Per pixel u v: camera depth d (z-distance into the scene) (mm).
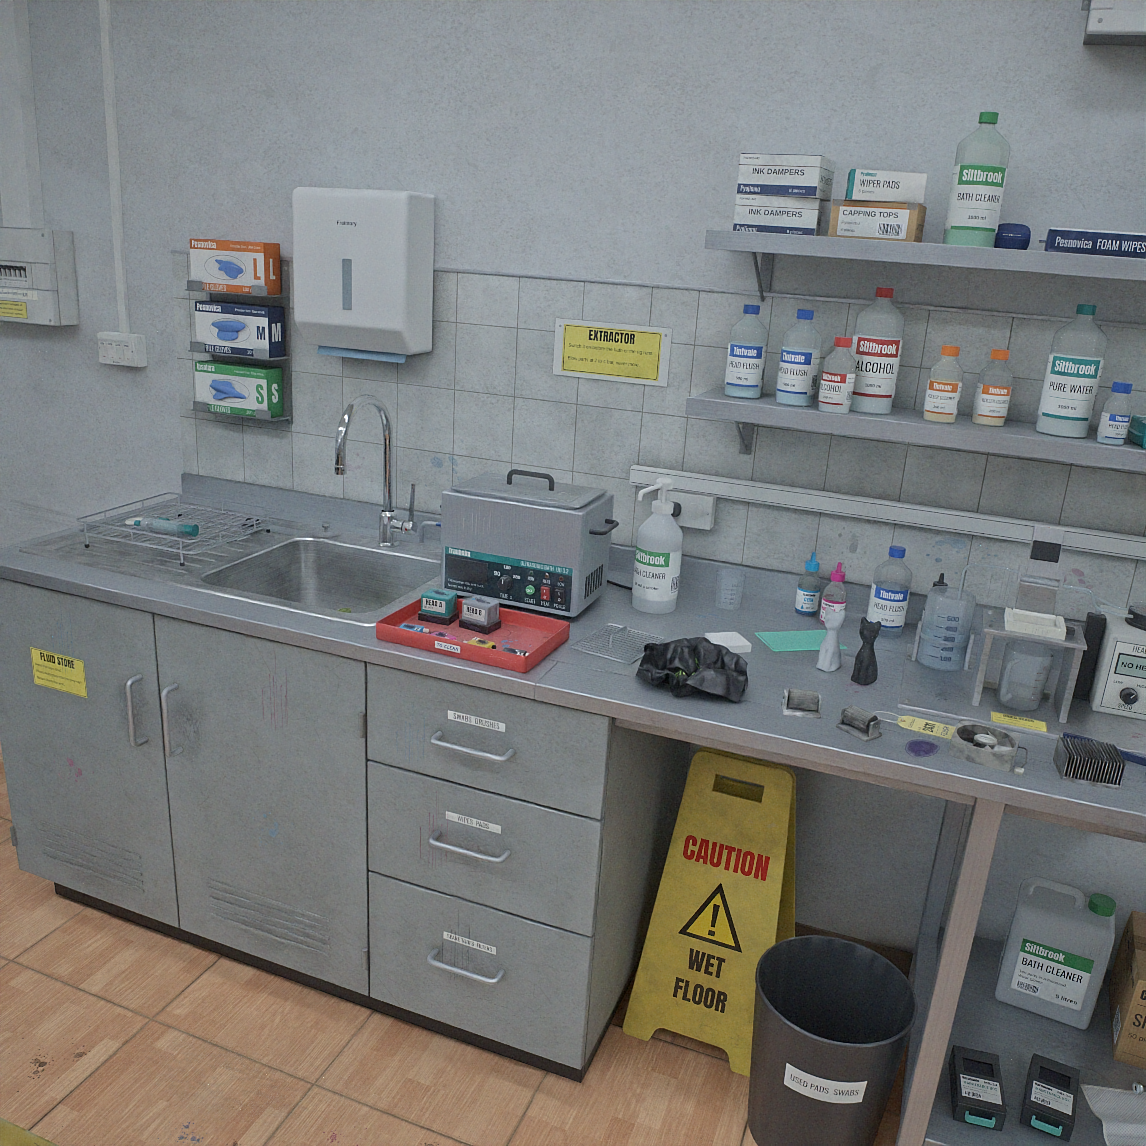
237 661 1872
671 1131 1853
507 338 2187
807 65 1832
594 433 2175
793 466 2040
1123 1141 1659
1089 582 1896
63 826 2197
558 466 2227
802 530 2070
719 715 1566
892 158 1824
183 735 1979
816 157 1719
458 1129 1828
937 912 2150
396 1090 1904
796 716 1579
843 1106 1698
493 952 1843
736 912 1994
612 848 1780
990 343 1844
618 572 2231
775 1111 1764
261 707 1882
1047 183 1746
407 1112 1856
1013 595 1953
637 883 2027
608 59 1955
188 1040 1985
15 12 2377
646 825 2013
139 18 2303
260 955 2078
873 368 1795
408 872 1864
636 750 1824
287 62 2200
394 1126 1824
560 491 1940
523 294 2145
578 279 2090
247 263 2289
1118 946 2077
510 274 2140
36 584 1999
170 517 2322
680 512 2110
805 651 1847
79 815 2166
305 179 2264
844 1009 1926
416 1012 1960
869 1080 1683
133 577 2000
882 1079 1696
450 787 1772
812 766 1545
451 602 1850
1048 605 1645
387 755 1804
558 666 1710
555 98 2013
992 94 1738
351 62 2147
